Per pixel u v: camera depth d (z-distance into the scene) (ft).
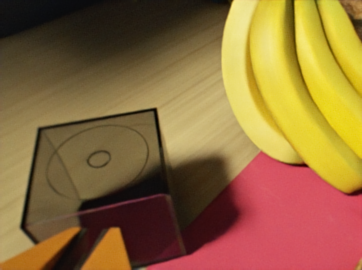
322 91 0.891
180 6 1.706
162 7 1.692
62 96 1.229
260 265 0.847
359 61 0.959
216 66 1.387
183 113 1.197
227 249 0.871
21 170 1.008
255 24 0.861
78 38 1.480
